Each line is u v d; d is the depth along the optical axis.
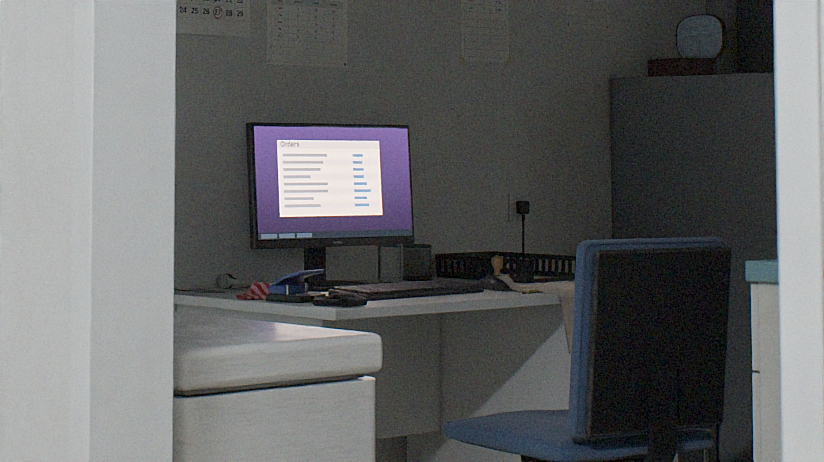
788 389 1.530
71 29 2.326
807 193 1.527
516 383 4.935
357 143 4.941
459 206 5.467
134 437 2.289
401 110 5.333
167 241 2.339
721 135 5.618
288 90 5.056
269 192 4.747
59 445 2.296
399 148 5.026
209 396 2.528
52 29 2.357
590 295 4.039
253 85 4.975
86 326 2.260
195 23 4.837
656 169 5.790
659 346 4.111
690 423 4.163
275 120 5.019
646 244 4.126
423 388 5.093
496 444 4.223
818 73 1.526
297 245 4.779
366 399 2.713
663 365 4.118
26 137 2.387
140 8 2.333
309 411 2.640
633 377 4.075
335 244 4.853
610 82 5.943
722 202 5.602
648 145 5.818
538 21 5.743
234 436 2.548
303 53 5.096
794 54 1.543
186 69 4.830
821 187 1.519
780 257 1.542
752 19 6.289
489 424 4.302
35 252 2.358
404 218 5.004
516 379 4.936
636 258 4.072
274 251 4.990
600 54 5.929
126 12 2.318
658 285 4.106
